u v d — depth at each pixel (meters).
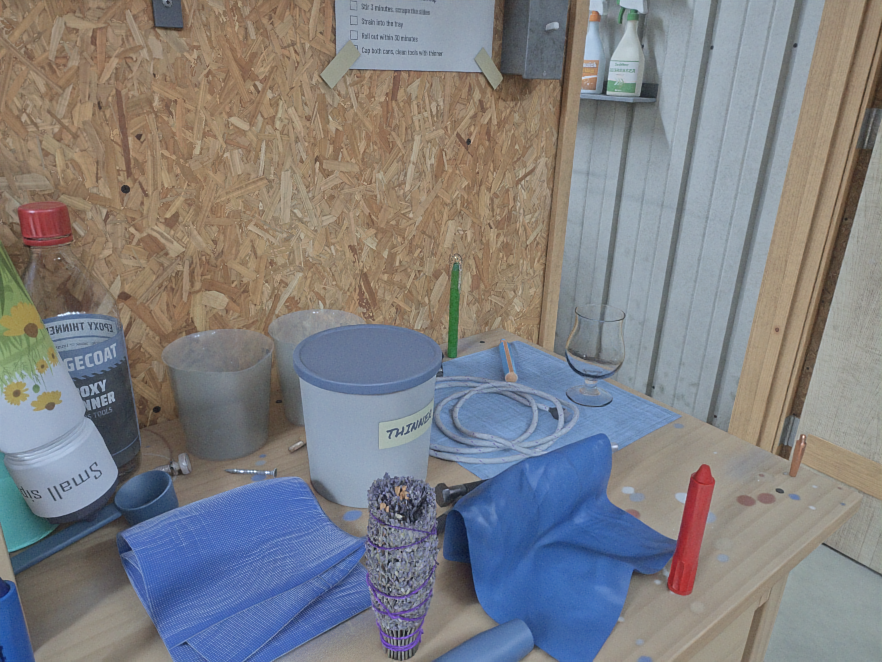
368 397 0.522
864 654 1.428
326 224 0.742
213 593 0.453
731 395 1.981
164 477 0.548
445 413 0.726
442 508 0.574
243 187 0.669
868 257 1.522
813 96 1.562
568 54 0.880
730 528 0.562
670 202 2.008
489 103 0.831
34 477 0.457
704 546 0.539
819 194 1.596
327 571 0.480
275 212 0.699
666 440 0.691
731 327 1.953
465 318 0.926
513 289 0.969
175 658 0.414
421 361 0.560
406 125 0.766
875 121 1.504
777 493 0.611
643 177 2.064
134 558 0.468
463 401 0.743
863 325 1.560
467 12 0.765
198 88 0.613
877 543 1.636
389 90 0.737
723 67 1.795
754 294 1.859
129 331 0.644
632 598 0.484
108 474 0.493
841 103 1.516
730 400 1.987
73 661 0.418
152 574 0.449
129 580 0.483
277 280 0.726
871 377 1.569
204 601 0.447
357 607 0.458
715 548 0.537
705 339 2.011
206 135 0.630
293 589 0.461
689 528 0.467
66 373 0.466
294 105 0.675
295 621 0.444
